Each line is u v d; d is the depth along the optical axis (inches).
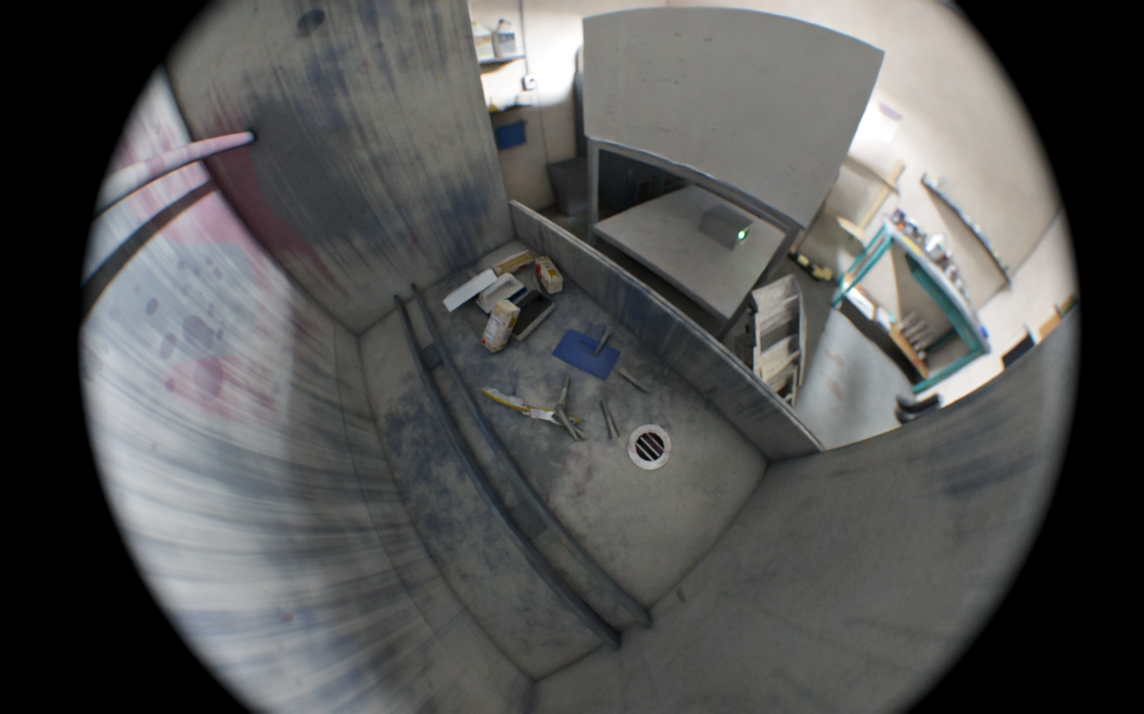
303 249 12.48
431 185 17.88
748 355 36.75
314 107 6.80
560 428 16.40
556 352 19.75
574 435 14.98
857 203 47.55
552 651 7.73
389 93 10.04
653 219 70.39
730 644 3.86
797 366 42.52
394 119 11.79
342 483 8.97
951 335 27.38
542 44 43.74
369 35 5.61
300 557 3.63
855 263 56.77
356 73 7.24
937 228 24.01
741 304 43.53
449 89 12.72
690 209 75.04
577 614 8.41
